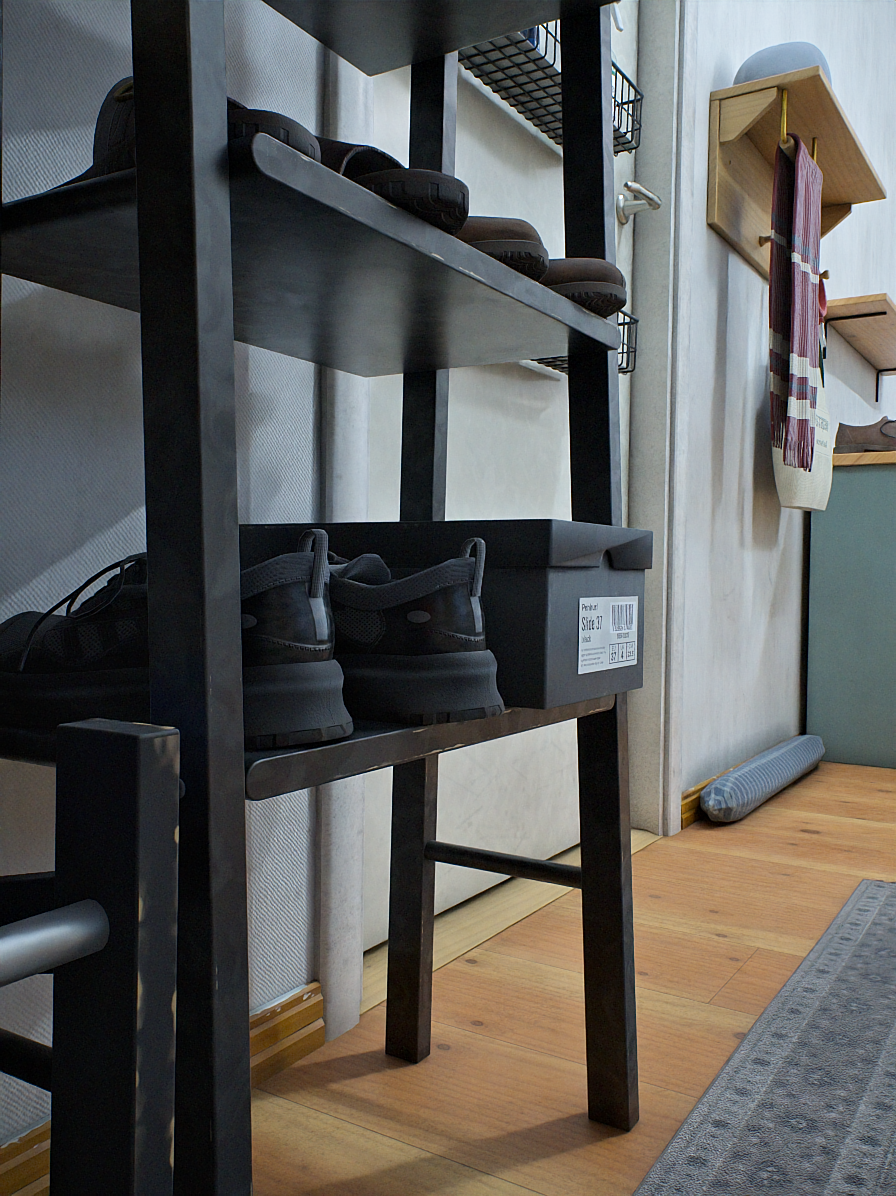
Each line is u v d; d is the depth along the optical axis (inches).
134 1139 14.38
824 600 98.21
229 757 17.86
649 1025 39.93
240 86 33.89
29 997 27.91
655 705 68.55
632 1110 32.53
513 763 56.28
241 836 18.07
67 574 28.58
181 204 17.63
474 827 52.85
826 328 105.05
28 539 27.52
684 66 67.95
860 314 103.22
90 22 28.90
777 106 74.24
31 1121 28.09
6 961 13.22
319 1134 31.91
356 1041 38.19
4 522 26.91
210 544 17.60
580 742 33.00
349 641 24.44
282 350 32.62
